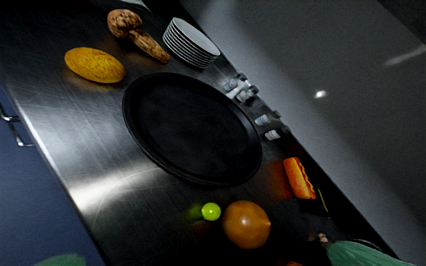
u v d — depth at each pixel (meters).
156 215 0.169
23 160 0.698
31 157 0.720
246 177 0.278
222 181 0.237
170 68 0.375
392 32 0.340
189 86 0.375
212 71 0.551
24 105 0.152
